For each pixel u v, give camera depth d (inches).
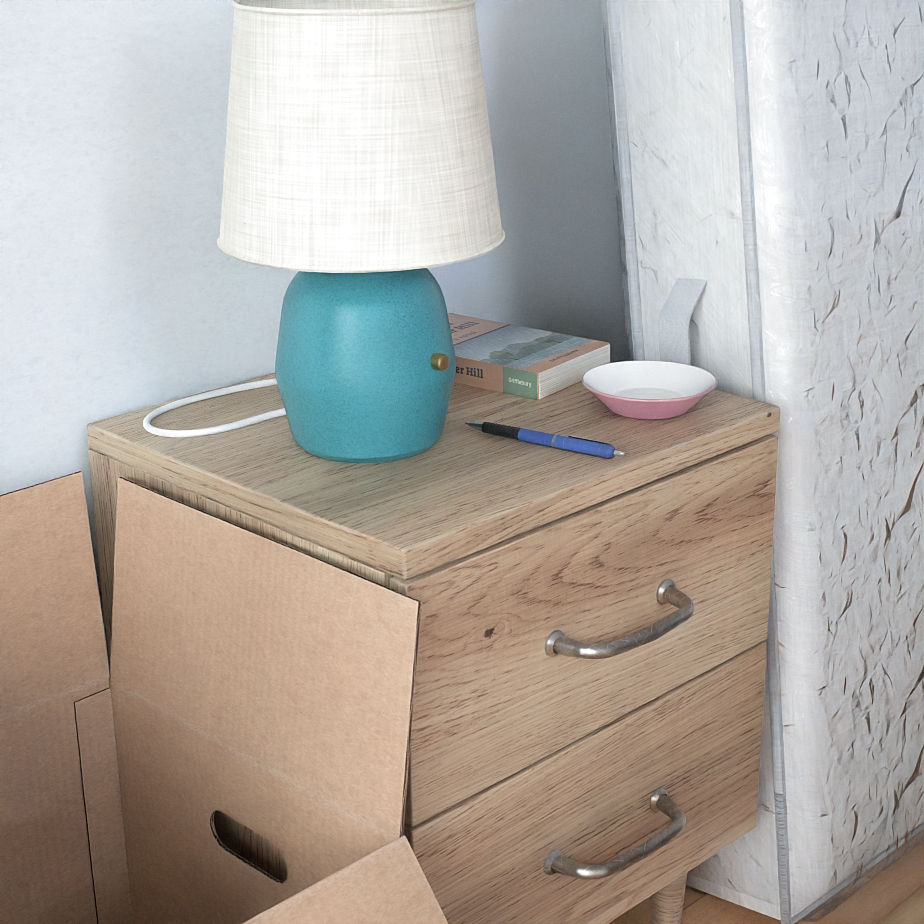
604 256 70.38
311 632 45.68
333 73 44.26
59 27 50.16
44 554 50.53
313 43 44.18
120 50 51.83
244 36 45.59
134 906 55.64
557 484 47.70
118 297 53.96
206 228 55.75
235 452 50.60
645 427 52.27
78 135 51.51
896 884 65.50
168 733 51.21
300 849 47.65
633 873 54.53
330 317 47.86
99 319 53.65
